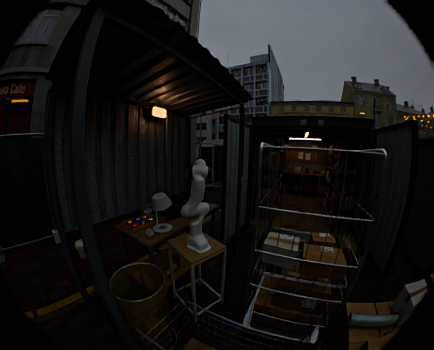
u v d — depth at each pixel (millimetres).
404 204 1309
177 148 2331
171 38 804
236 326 776
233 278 1899
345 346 431
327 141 5811
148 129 1842
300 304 935
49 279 1226
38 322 482
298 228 3268
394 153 1598
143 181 1837
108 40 681
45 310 724
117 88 1325
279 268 2057
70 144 480
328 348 603
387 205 1700
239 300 1532
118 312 617
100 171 1367
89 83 1085
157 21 641
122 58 897
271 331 988
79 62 432
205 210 1337
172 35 780
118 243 2483
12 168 1297
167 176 2196
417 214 1583
